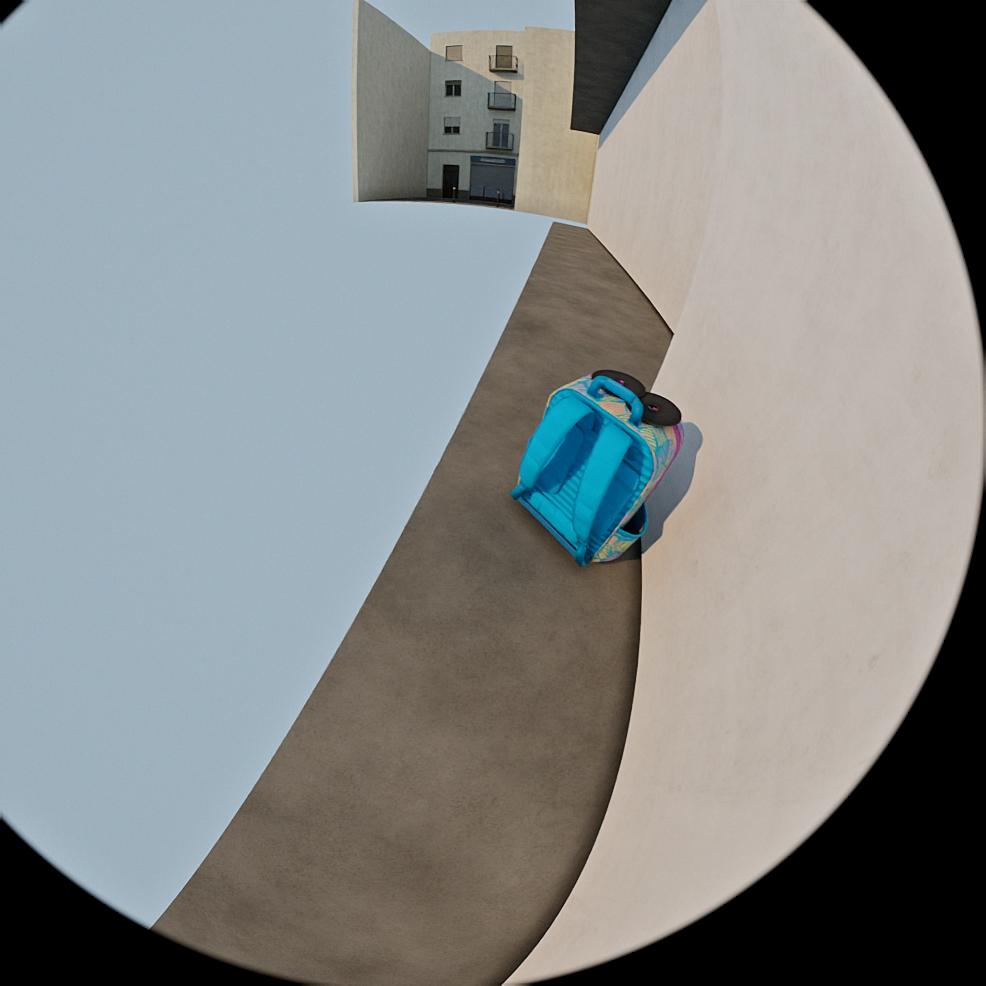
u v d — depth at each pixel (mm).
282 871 188
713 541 443
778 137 218
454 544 821
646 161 2799
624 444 492
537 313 2128
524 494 848
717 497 474
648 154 2690
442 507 913
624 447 490
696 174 1521
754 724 148
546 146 10271
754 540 329
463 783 382
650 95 2243
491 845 265
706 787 138
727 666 264
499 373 1480
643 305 2603
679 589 497
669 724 306
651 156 2581
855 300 152
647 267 2837
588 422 592
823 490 207
